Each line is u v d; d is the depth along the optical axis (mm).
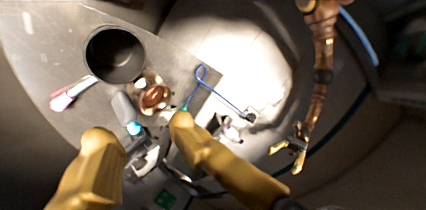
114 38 50
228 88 471
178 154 1018
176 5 340
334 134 266
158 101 189
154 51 138
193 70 343
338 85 194
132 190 815
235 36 352
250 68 394
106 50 51
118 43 60
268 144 489
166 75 233
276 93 386
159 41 128
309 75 274
